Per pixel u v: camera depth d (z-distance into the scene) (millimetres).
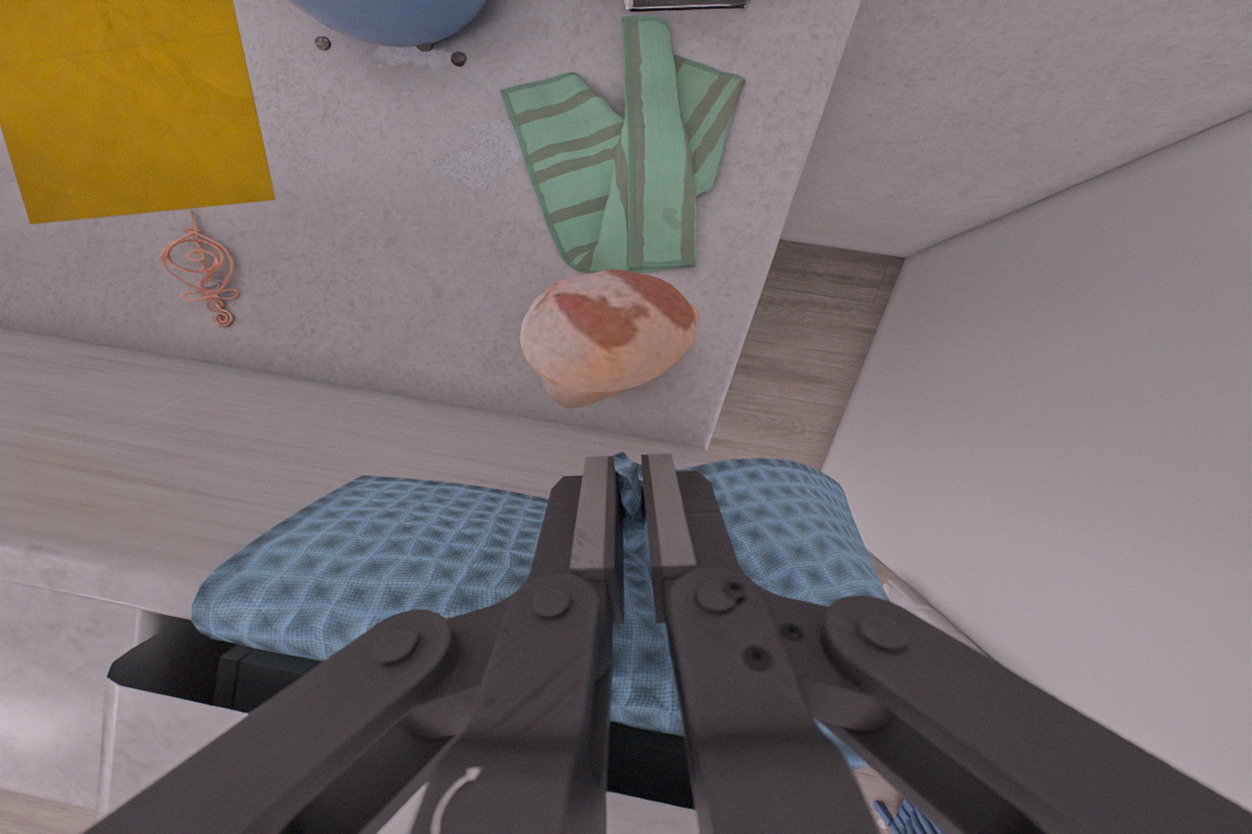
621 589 75
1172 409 429
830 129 584
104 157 326
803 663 51
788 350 1099
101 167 327
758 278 304
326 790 52
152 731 77
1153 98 443
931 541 688
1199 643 362
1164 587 394
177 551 92
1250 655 333
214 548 95
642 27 274
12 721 95
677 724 78
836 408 1114
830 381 1104
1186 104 444
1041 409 569
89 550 88
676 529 70
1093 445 492
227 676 90
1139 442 448
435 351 331
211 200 325
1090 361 524
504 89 294
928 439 767
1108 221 556
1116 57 403
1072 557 478
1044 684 467
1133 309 493
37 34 315
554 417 332
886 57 447
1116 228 542
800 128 286
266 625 80
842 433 1088
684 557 64
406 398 328
